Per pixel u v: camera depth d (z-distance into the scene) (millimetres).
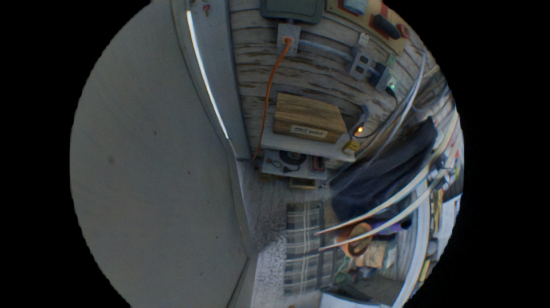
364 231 516
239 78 370
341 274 477
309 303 395
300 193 864
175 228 117
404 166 311
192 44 175
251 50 261
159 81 105
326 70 280
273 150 673
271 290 500
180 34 96
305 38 195
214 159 414
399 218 181
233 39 217
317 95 393
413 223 247
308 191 870
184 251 110
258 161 977
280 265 613
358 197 732
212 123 441
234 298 132
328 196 849
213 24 136
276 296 467
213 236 228
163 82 118
